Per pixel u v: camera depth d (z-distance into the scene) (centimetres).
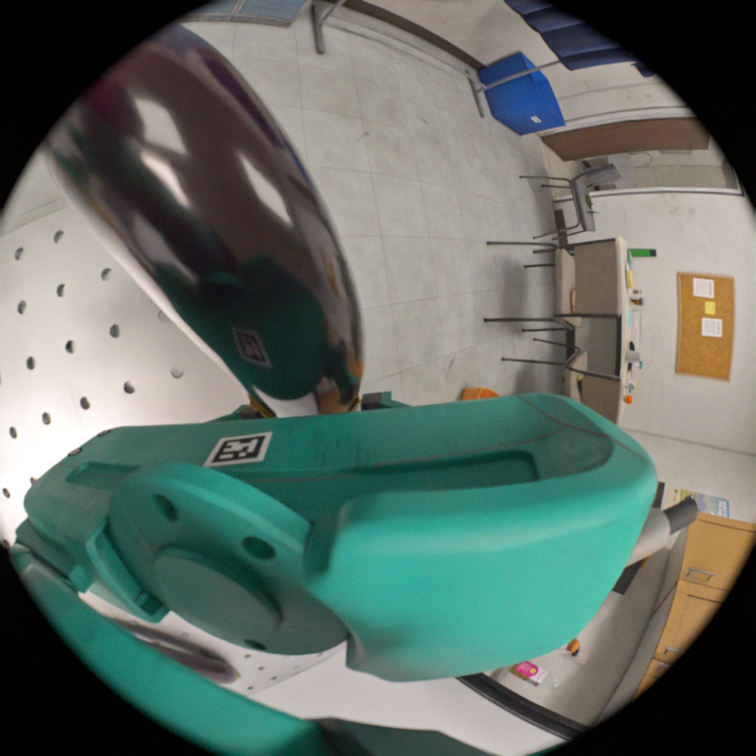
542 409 8.2
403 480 6.5
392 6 84.3
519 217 195.3
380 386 133.3
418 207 134.1
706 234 126.2
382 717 26.9
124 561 5.2
